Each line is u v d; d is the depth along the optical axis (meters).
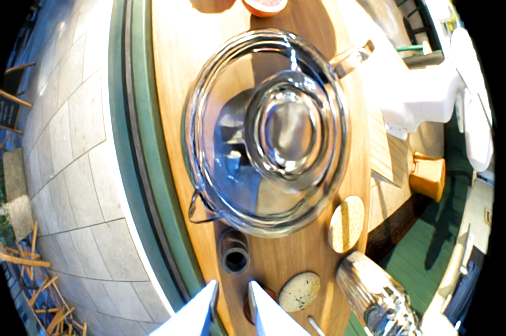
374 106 0.321
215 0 0.173
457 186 0.730
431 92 0.141
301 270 0.256
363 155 0.236
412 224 1.045
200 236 0.225
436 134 1.031
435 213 0.866
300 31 0.193
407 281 0.629
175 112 0.195
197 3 0.171
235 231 0.217
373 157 0.342
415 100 0.200
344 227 0.235
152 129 0.172
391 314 0.110
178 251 0.199
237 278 0.244
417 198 1.080
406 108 0.239
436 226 0.739
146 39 0.155
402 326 0.084
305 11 0.187
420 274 0.567
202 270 0.235
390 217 1.017
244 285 0.248
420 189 0.875
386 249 1.039
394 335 0.087
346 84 0.213
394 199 0.992
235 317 0.260
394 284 0.141
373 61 0.301
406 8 0.692
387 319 0.112
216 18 0.179
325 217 0.244
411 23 0.736
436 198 0.649
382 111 0.321
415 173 0.939
